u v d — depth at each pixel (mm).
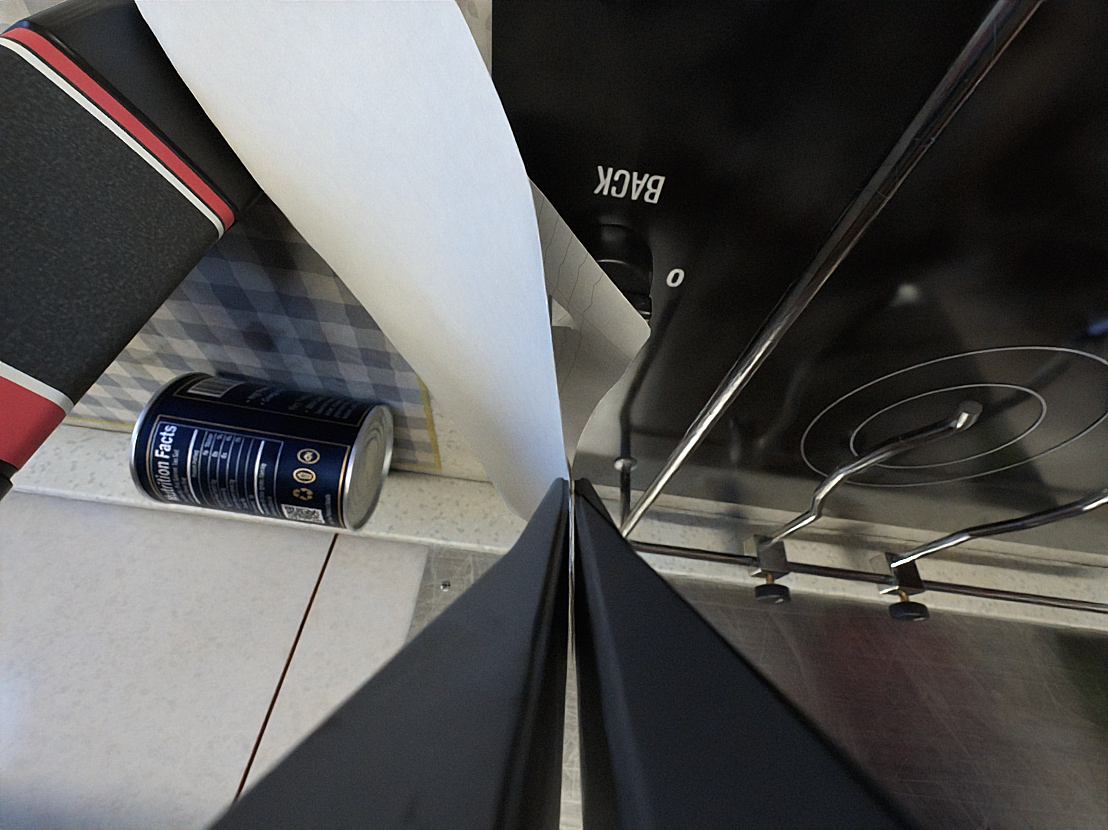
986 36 84
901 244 178
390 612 353
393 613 353
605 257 174
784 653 366
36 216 105
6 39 108
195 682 314
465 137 99
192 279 236
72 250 110
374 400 315
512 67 142
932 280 189
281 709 311
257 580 355
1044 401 243
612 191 171
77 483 365
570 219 182
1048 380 230
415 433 347
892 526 405
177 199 133
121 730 296
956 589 346
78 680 307
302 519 274
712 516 414
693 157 158
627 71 140
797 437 294
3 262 99
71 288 108
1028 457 287
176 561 356
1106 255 173
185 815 277
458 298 139
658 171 163
